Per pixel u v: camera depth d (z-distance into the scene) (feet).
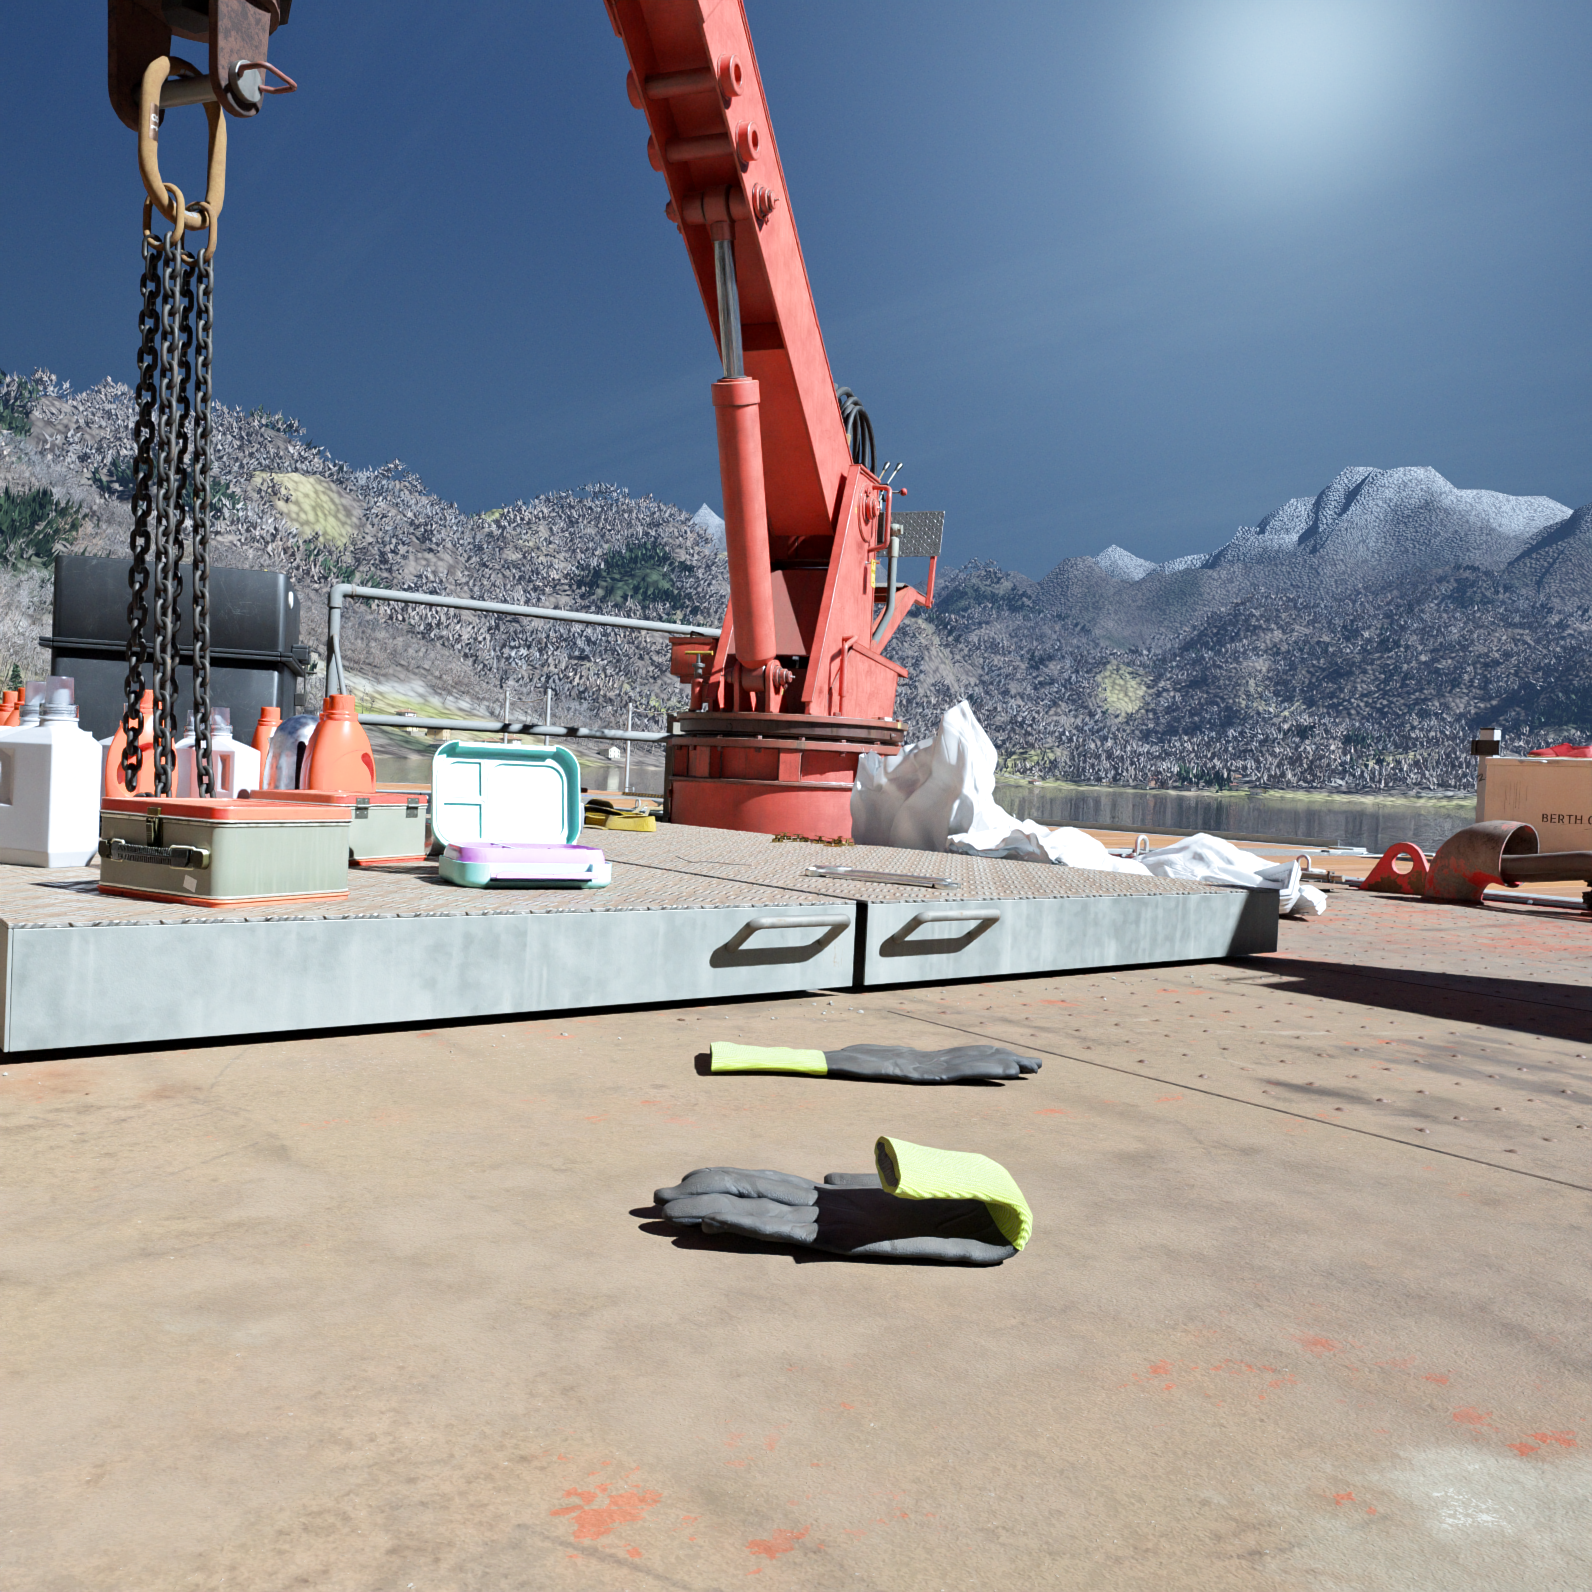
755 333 15.408
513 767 6.335
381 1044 4.467
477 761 6.246
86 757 5.718
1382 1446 2.002
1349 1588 1.634
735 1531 1.696
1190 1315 2.474
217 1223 2.707
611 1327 2.298
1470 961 8.363
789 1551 1.658
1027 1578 1.625
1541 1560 1.713
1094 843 10.234
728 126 13.157
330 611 18.608
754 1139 3.523
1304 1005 6.256
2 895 4.565
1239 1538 1.735
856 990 6.078
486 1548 1.634
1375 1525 1.780
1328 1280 2.683
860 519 17.166
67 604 11.780
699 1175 2.902
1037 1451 1.940
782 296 14.797
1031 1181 3.264
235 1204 2.825
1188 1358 2.286
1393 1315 2.515
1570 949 9.374
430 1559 1.606
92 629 11.848
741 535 15.065
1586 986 7.419
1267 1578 1.648
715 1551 1.650
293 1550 1.611
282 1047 4.346
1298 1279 2.681
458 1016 4.758
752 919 5.356
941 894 6.435
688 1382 2.105
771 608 15.503
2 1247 2.521
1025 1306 2.482
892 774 10.919
